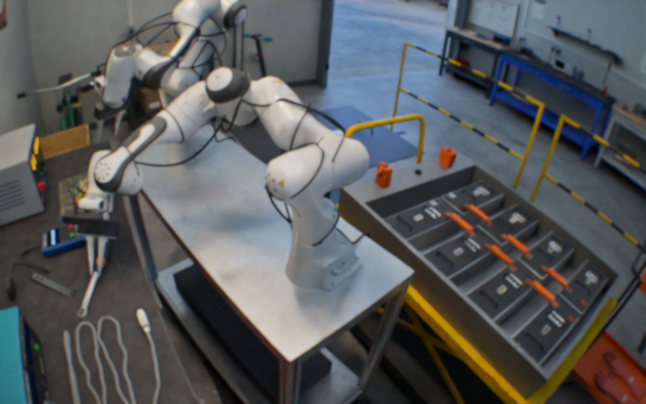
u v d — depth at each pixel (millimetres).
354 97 4672
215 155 1562
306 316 957
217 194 1347
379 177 1644
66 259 1051
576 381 1641
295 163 812
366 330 1787
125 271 1049
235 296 991
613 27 3395
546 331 1074
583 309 1157
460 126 4265
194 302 1741
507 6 4731
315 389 1530
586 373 1541
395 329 1797
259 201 1331
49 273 991
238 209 1288
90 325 866
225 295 1018
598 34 3647
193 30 1096
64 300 922
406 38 8238
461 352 1184
